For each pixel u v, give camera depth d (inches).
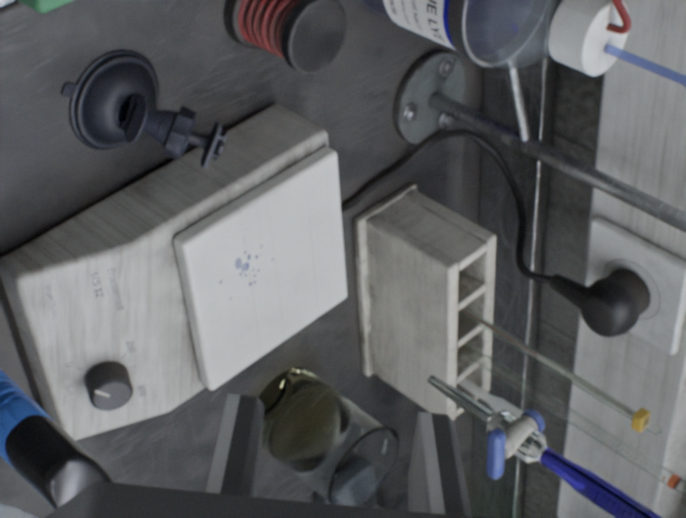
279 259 27.61
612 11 25.35
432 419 10.66
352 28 29.84
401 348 35.51
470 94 35.02
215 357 27.53
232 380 32.92
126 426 30.49
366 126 32.09
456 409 35.76
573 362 39.94
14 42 22.75
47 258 24.42
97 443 29.96
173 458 32.57
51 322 25.02
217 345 27.38
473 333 34.20
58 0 16.28
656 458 35.79
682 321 31.74
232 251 26.26
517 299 39.23
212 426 33.21
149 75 25.31
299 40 25.29
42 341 25.25
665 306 31.67
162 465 32.35
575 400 37.47
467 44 26.97
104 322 25.56
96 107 24.41
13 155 23.99
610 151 30.83
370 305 35.69
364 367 37.35
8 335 26.11
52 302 24.71
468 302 33.14
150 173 26.66
